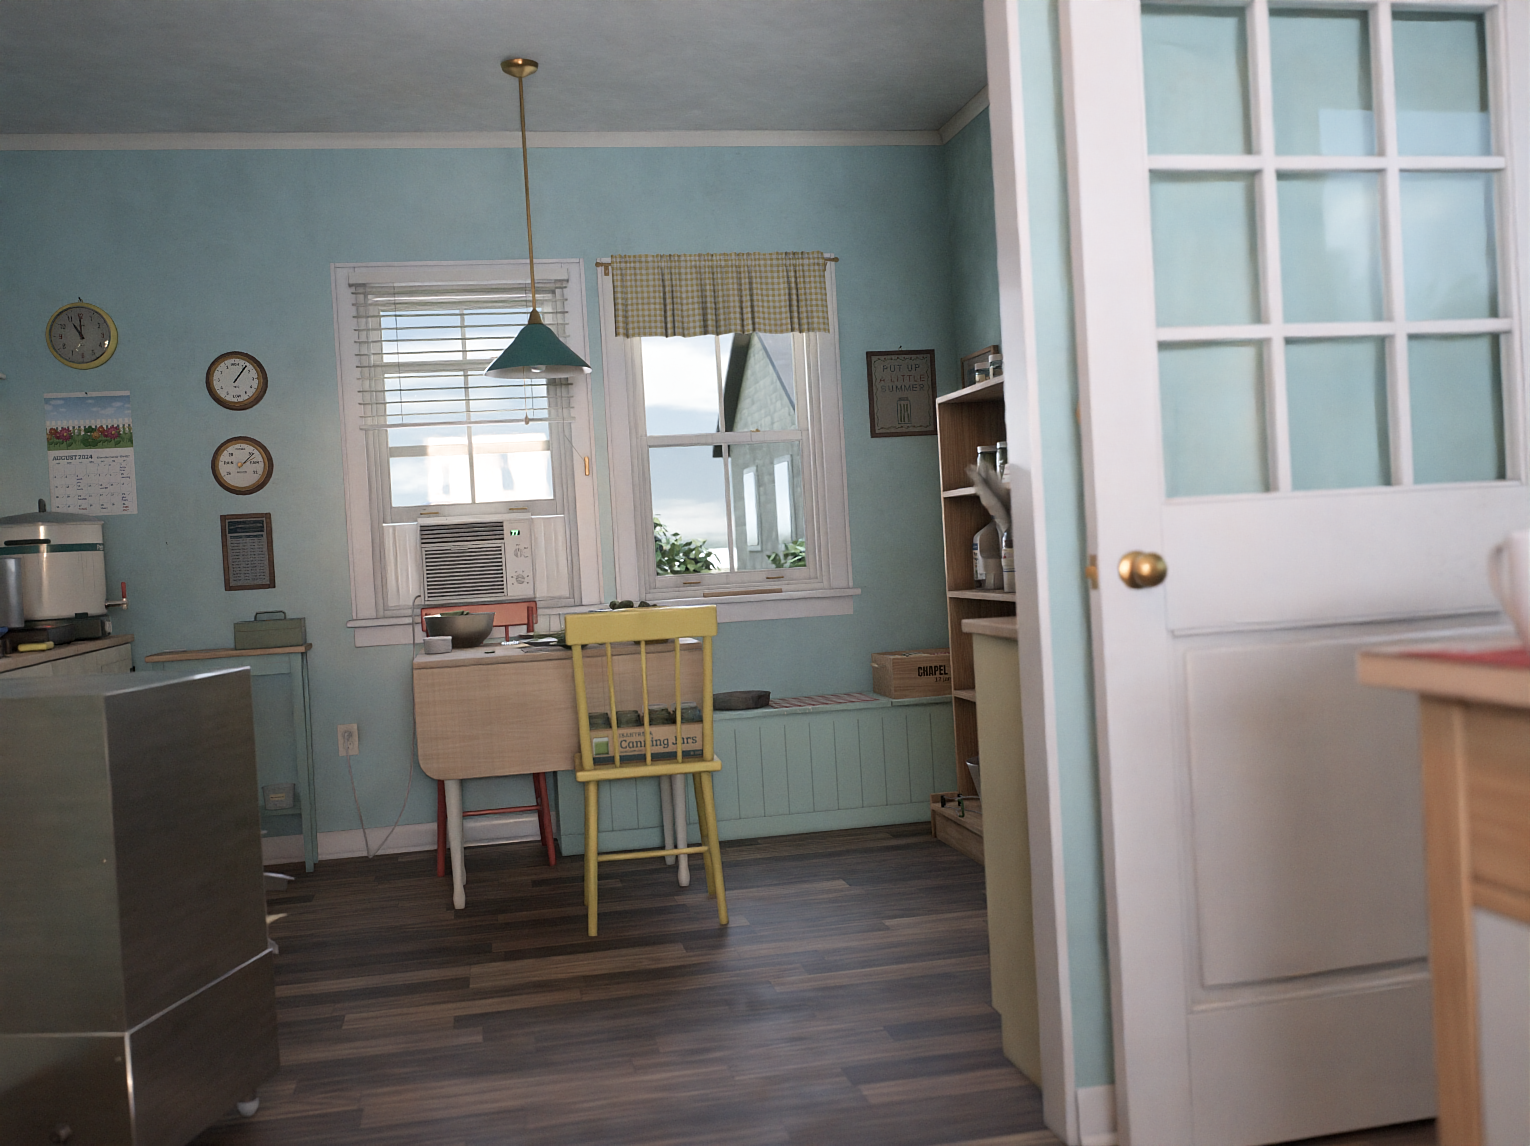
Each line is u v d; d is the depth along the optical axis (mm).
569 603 5498
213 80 4667
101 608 4652
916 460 5746
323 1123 2781
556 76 4821
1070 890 2482
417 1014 3422
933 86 5162
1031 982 2759
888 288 5717
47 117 4940
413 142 5361
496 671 4381
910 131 5696
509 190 5438
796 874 4641
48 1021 2410
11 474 5126
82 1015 2401
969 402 5084
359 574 5334
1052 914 2489
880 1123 2628
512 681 4390
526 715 4399
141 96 4781
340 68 4624
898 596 5738
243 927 2784
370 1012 3458
